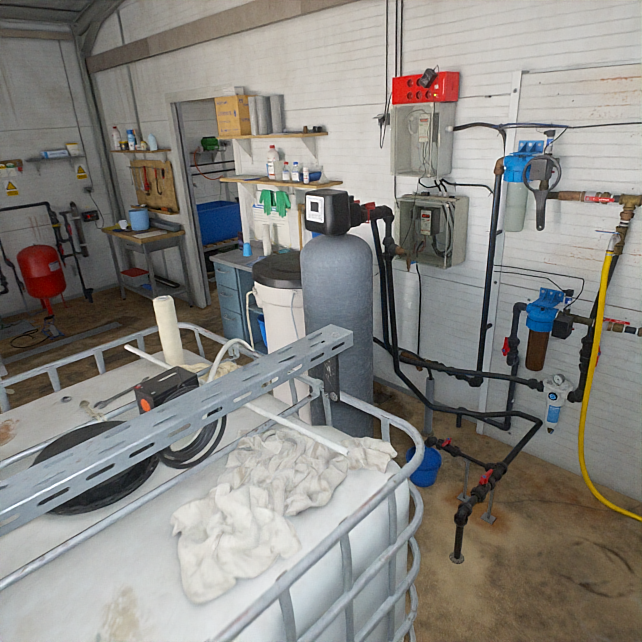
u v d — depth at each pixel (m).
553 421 2.419
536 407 2.574
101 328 4.772
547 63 2.072
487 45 2.223
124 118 5.004
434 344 3.035
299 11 2.857
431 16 2.365
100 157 5.448
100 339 4.507
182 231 4.826
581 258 2.163
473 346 2.829
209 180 6.570
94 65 4.968
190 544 0.885
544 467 2.601
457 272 2.743
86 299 5.551
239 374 1.036
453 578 2.009
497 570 2.032
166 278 5.534
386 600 1.101
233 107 3.352
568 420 2.465
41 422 1.332
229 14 3.291
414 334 3.126
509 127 2.172
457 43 2.320
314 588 0.889
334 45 2.832
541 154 2.139
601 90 1.898
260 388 1.020
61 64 4.953
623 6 1.821
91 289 5.483
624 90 1.845
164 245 4.816
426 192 2.569
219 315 4.917
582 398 2.291
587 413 2.381
